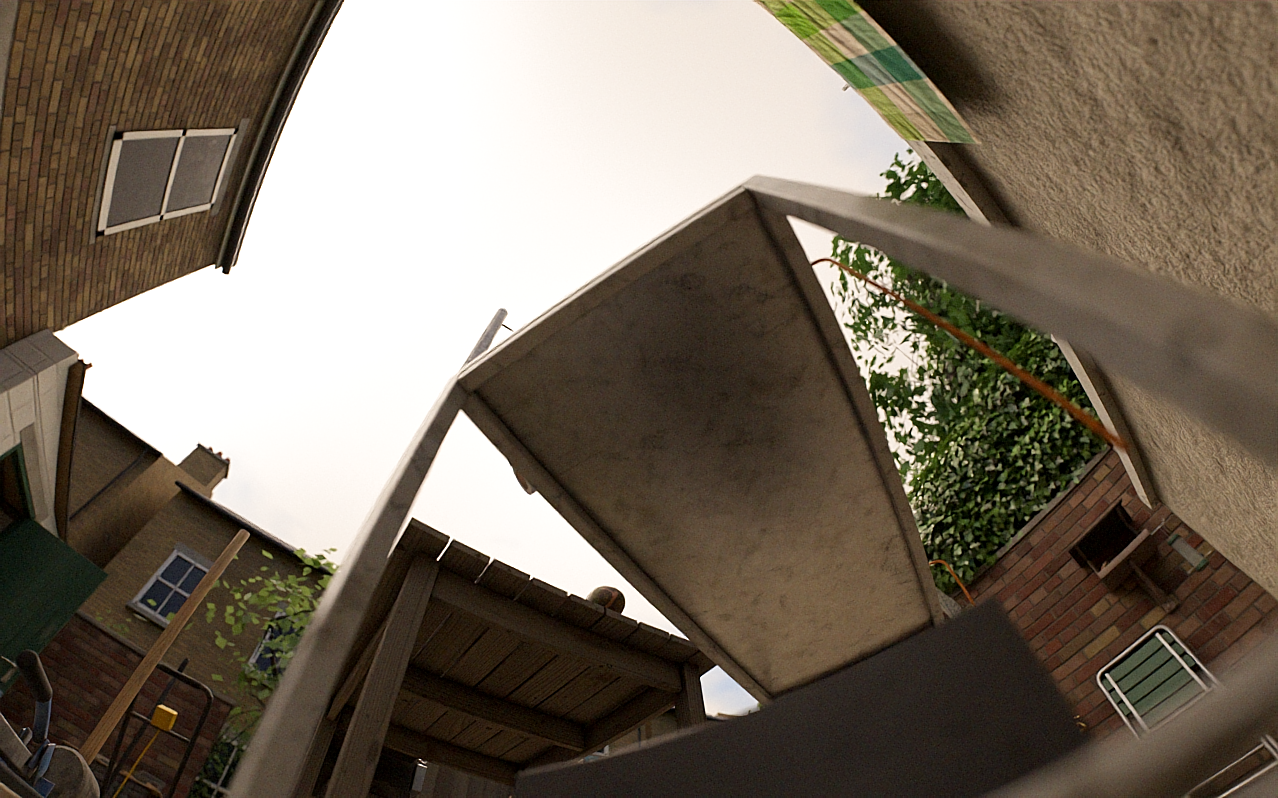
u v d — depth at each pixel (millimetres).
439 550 772
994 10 333
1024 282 137
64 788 506
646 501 683
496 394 602
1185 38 195
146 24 2052
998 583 2423
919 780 143
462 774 2226
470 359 1309
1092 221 487
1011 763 126
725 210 481
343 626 270
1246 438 67
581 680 962
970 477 2858
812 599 802
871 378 4828
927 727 158
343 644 262
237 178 4161
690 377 595
